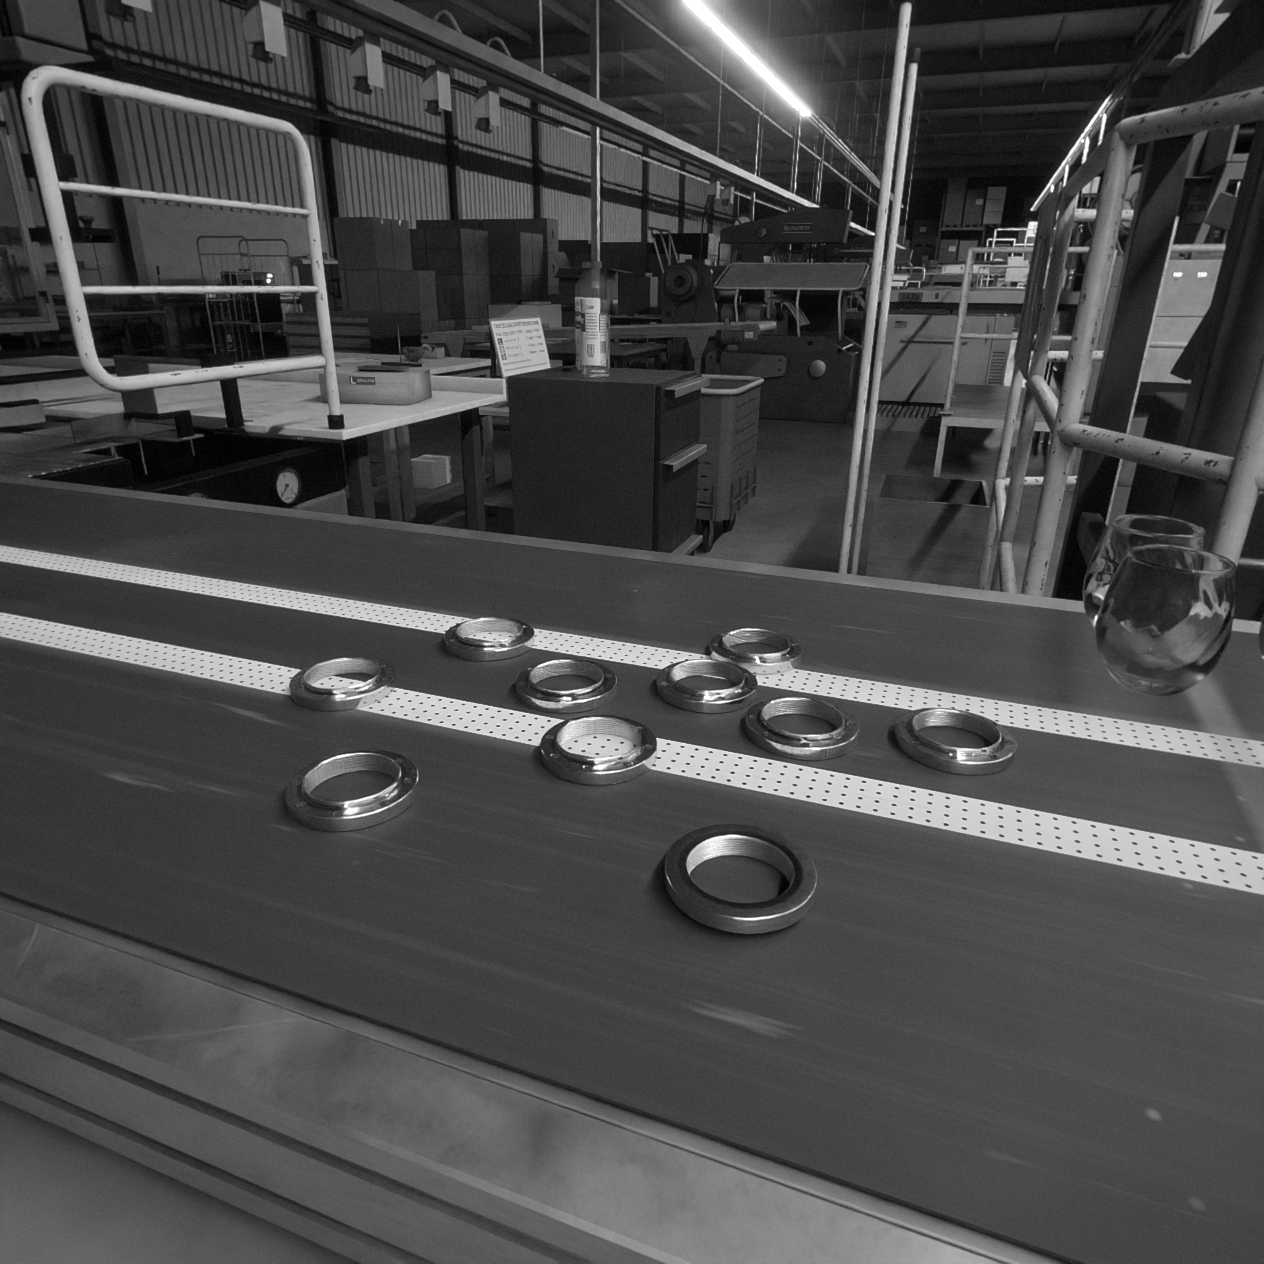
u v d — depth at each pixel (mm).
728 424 3897
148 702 636
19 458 1493
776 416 8410
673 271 8074
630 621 796
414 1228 328
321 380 2229
